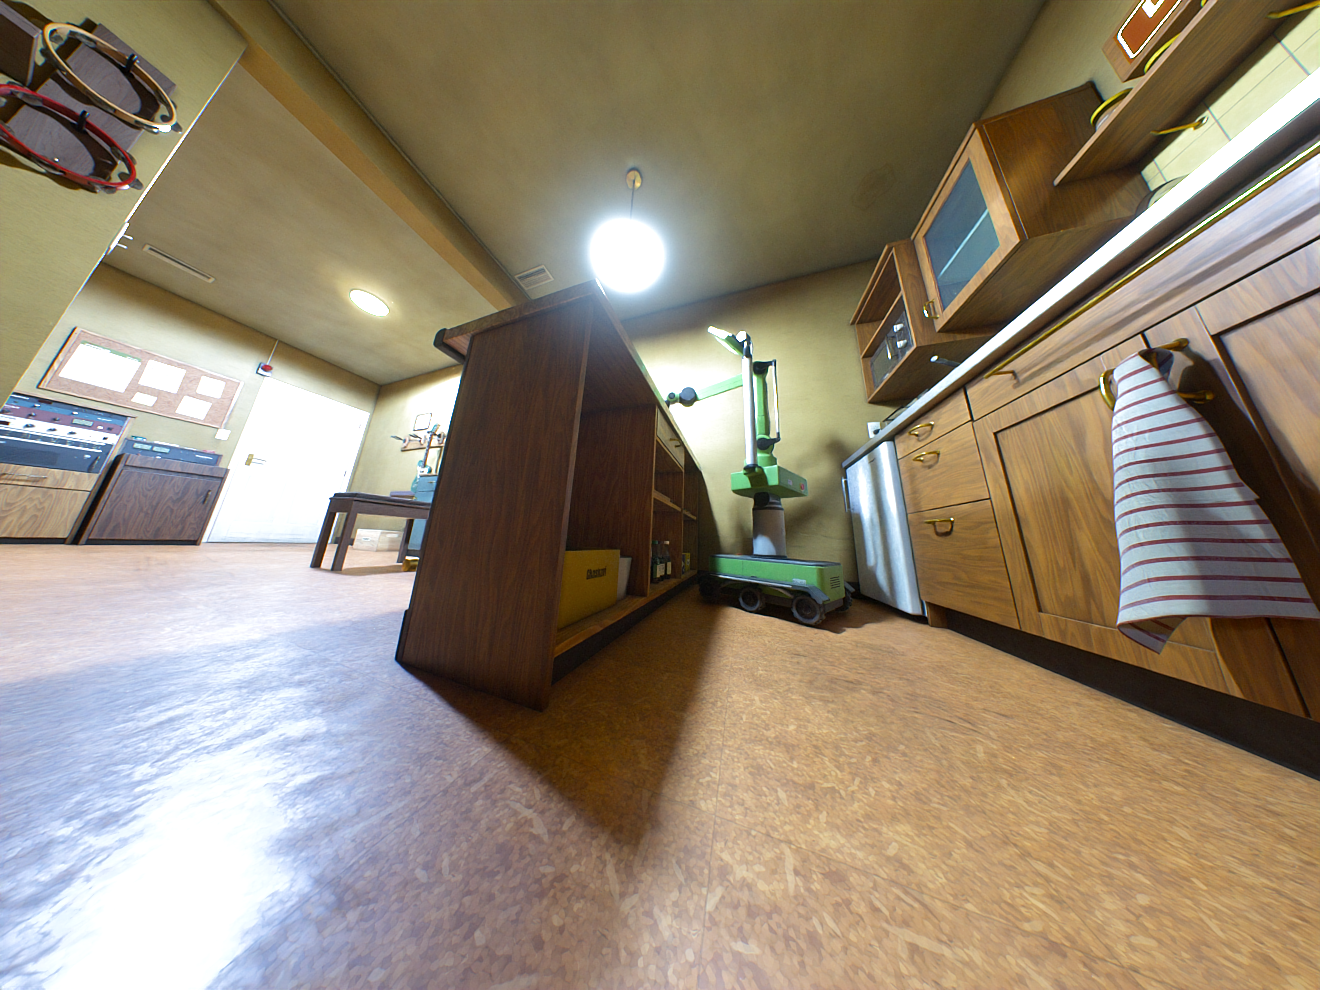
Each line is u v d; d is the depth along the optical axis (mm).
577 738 395
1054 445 619
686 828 276
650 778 334
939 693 565
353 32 1213
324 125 1340
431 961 178
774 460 1457
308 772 311
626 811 290
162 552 1954
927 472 1048
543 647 475
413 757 343
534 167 1666
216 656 555
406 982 169
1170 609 366
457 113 1452
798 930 203
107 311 2405
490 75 1323
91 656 521
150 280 2563
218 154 1644
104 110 832
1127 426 438
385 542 3084
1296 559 340
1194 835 283
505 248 2164
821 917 211
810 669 659
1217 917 217
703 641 822
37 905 189
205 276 2495
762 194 1745
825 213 1826
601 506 1112
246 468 3123
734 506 2030
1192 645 428
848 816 295
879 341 1772
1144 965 189
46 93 758
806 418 1996
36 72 753
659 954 188
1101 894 230
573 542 1118
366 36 1222
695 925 204
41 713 368
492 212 1916
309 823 257
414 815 272
